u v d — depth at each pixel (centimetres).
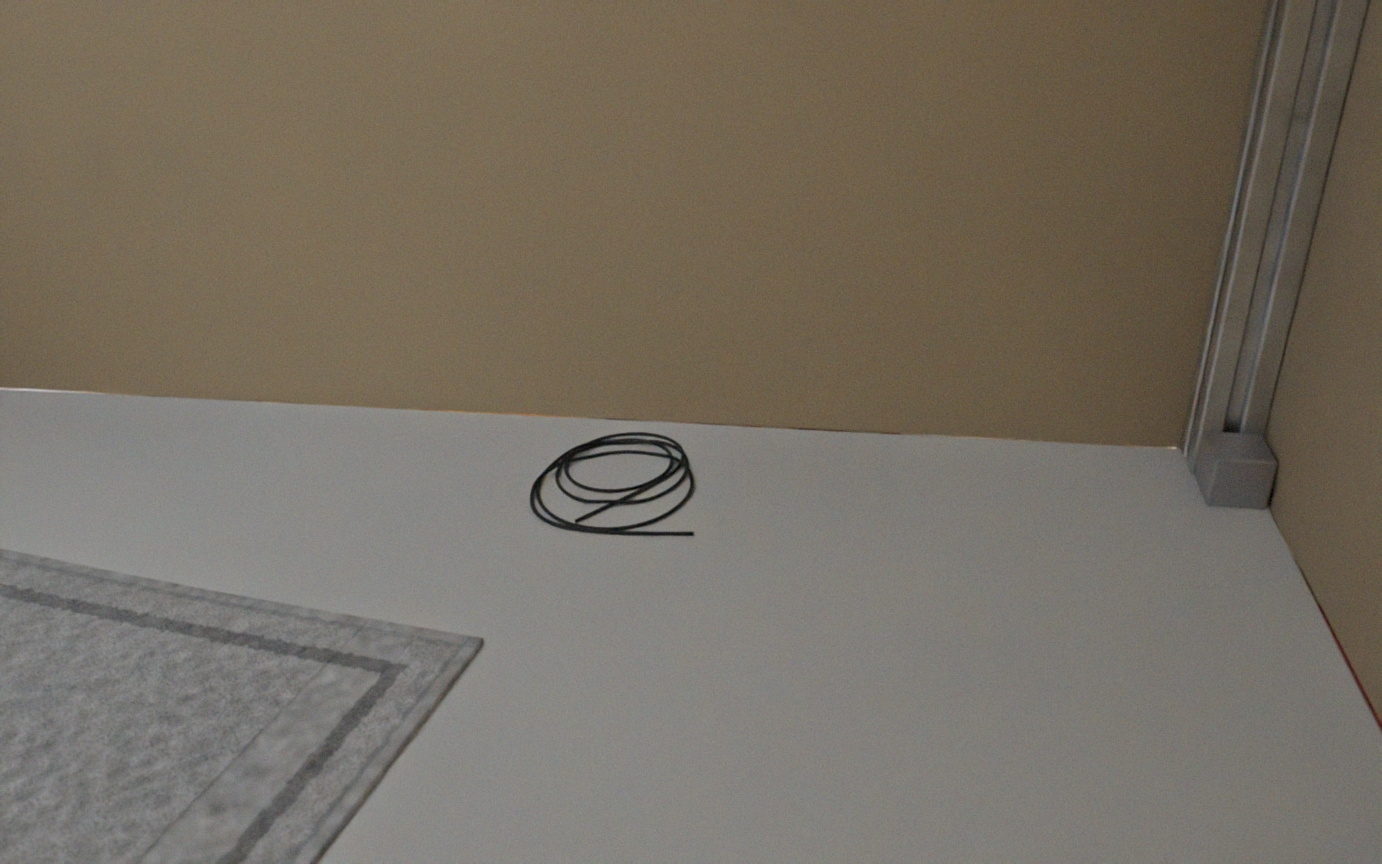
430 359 81.7
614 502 67.1
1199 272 62.8
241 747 48.6
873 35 60.8
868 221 66.6
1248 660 49.3
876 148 64.1
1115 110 59.4
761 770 45.3
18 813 45.8
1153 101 58.7
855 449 72.3
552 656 53.7
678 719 48.6
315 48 70.7
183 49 73.5
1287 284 58.1
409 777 46.5
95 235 84.3
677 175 68.5
